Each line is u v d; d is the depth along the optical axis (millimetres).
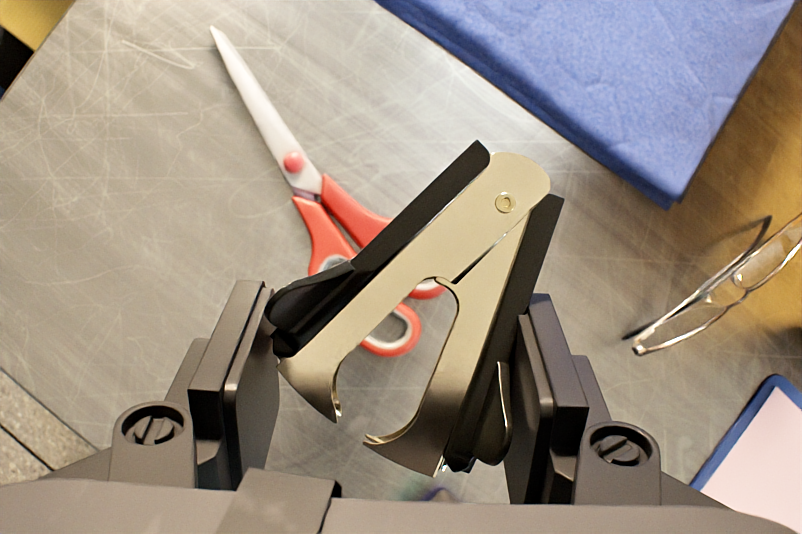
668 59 404
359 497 394
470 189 135
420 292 386
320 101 395
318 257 383
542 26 401
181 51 389
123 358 385
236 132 391
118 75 386
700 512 69
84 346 383
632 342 406
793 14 418
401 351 385
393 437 142
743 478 407
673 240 409
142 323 386
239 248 391
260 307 130
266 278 392
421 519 67
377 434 395
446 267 135
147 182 387
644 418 406
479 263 136
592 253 405
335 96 395
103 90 386
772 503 409
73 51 384
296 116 394
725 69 410
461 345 135
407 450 134
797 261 415
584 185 405
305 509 66
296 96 394
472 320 135
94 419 383
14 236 381
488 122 402
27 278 381
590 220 405
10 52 1085
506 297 133
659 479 95
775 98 416
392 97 398
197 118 390
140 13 388
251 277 391
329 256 383
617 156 399
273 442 391
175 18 389
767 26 413
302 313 129
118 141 386
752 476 408
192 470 92
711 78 408
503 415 122
